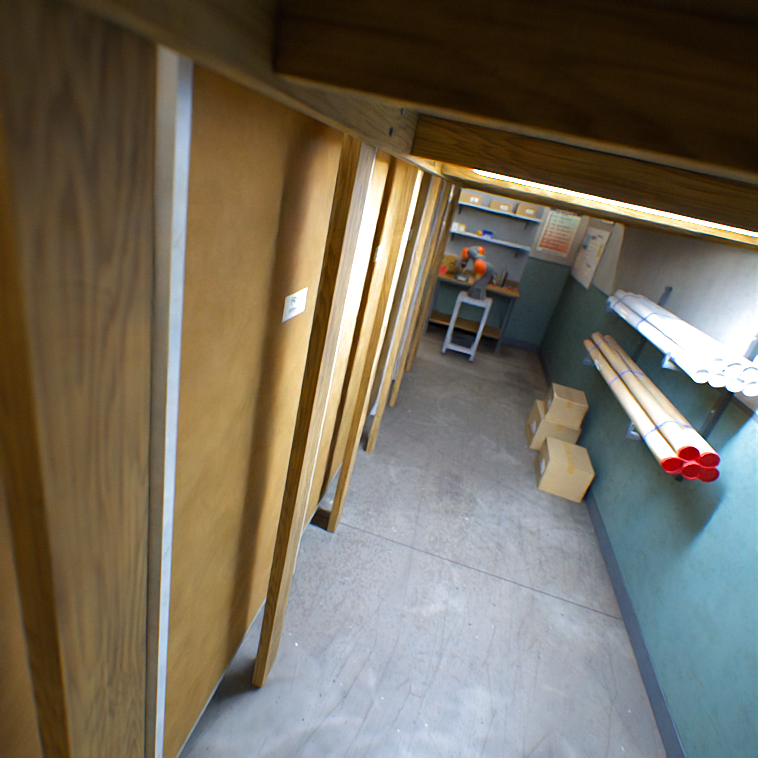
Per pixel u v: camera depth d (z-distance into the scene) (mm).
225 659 1656
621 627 2463
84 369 413
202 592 1234
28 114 300
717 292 2558
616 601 2628
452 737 1787
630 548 2665
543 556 2842
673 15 395
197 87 641
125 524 548
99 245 389
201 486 1034
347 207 1067
